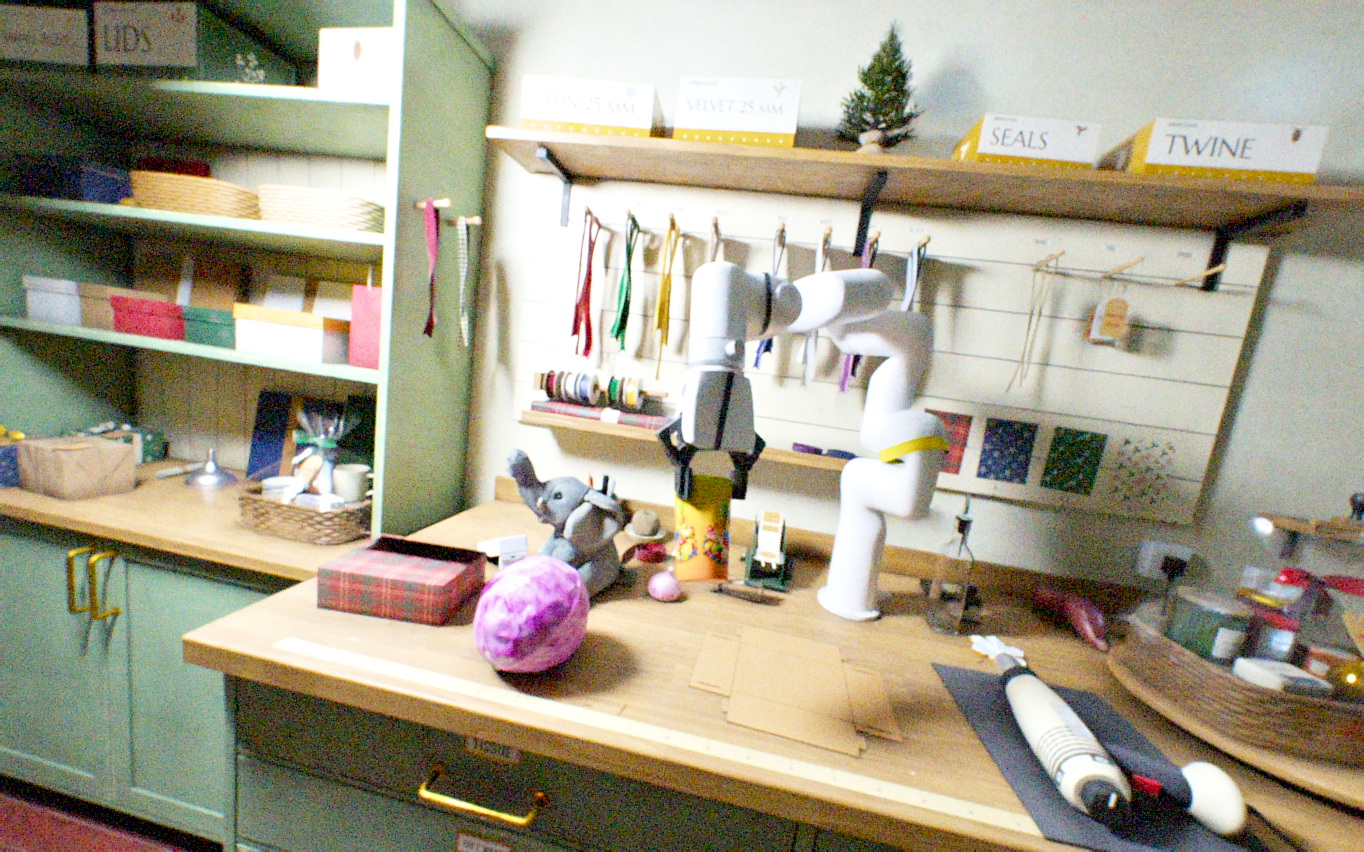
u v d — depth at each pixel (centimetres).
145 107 113.6
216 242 131.3
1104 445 108.1
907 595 106.3
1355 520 98.1
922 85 107.3
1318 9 95.2
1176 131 86.4
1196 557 109.8
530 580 60.6
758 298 60.0
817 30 109.3
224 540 100.4
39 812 118.1
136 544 102.6
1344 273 99.5
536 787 60.0
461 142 113.2
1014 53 103.9
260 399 138.6
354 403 134.4
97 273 136.2
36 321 117.4
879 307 77.6
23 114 119.0
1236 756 62.7
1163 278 103.3
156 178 109.2
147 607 105.1
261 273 136.9
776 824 55.5
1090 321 104.4
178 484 127.6
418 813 63.3
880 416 88.7
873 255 107.3
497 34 120.4
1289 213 86.2
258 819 67.7
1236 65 98.2
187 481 126.2
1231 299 101.3
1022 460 111.1
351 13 105.0
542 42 118.9
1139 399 106.0
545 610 59.0
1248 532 107.6
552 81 101.8
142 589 104.7
